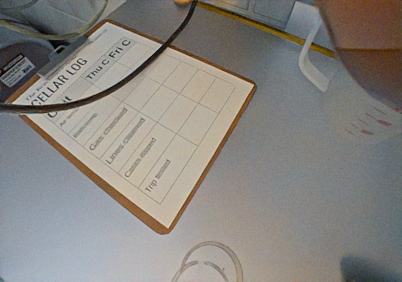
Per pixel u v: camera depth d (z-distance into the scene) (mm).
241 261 188
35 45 799
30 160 247
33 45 792
